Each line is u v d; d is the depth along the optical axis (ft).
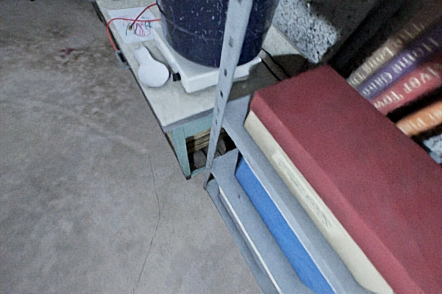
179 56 1.653
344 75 1.642
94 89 4.857
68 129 4.191
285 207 0.959
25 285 2.839
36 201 3.402
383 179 0.731
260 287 3.164
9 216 3.223
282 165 0.948
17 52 5.010
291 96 0.879
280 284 1.849
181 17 1.223
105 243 3.274
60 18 5.993
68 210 3.421
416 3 1.161
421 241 0.628
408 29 0.809
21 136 3.931
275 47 2.180
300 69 2.161
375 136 0.845
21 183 3.502
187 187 4.019
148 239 3.418
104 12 2.146
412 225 0.653
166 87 1.745
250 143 1.101
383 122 0.904
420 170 0.790
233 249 3.584
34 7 6.034
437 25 0.742
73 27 5.891
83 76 5.003
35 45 5.244
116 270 3.118
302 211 0.949
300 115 0.826
